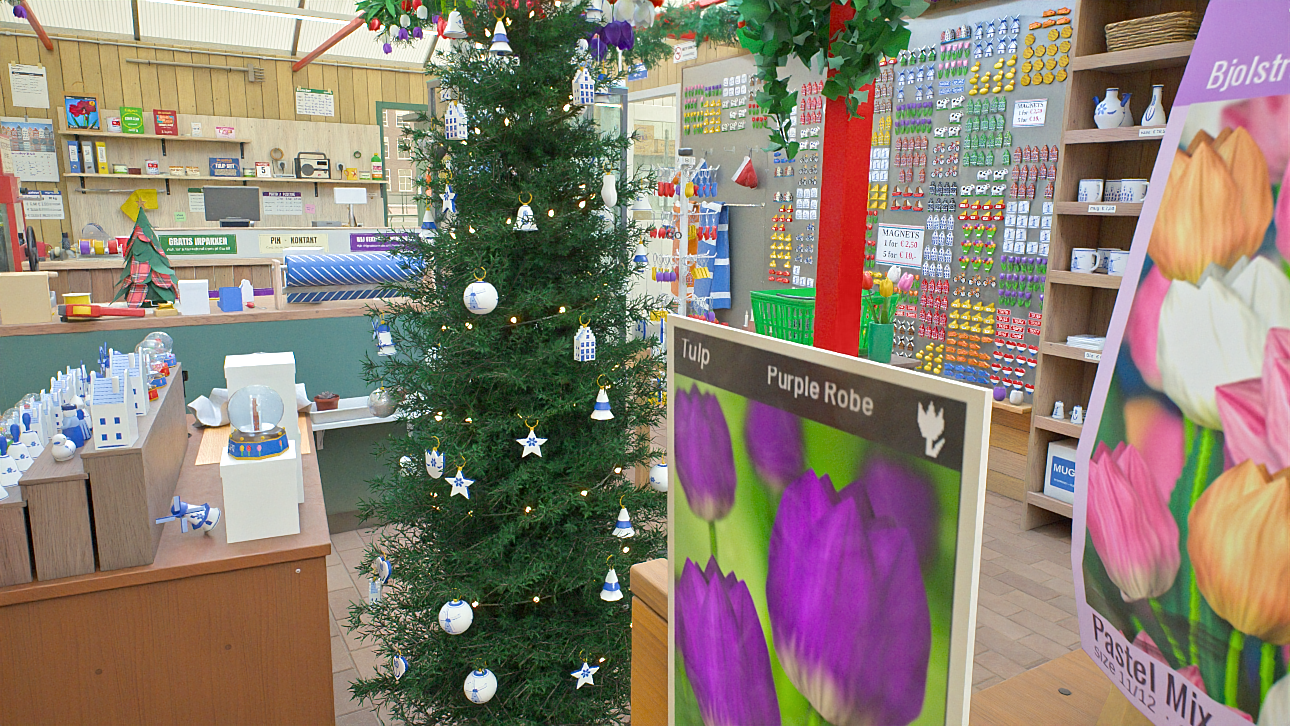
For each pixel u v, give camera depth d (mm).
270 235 5155
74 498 1433
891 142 4261
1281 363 216
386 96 7445
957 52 3881
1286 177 225
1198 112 250
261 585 1569
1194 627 228
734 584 345
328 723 1668
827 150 2418
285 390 1742
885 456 264
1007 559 3180
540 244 1603
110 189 6457
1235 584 217
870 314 2862
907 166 4174
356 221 7468
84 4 6089
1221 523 221
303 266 3108
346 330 3195
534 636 1640
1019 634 2636
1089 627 274
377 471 3349
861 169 2396
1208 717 227
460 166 1567
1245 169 234
